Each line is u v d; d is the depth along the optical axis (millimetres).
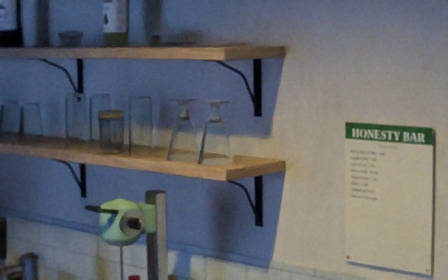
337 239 2422
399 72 2260
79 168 3070
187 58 2402
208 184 2701
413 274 2281
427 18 2197
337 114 2389
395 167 2278
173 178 2791
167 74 2770
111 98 2939
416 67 2228
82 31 3004
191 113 2720
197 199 2734
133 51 2530
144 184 2874
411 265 2270
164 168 2490
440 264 2229
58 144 2915
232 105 2616
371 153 2320
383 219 2313
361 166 2342
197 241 2749
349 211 2377
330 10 2375
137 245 2907
